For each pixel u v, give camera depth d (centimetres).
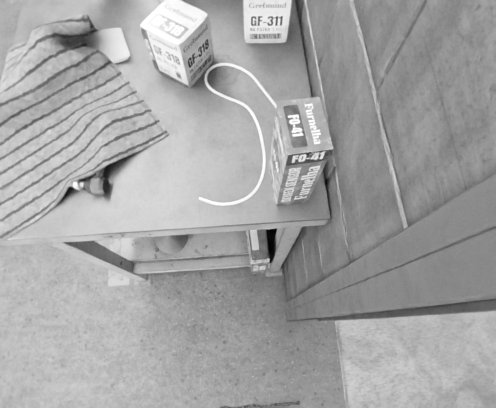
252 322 138.6
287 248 101.2
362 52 41.5
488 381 132.5
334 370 133.3
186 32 59.0
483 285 20.9
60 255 145.7
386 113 36.3
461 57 23.3
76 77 65.1
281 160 47.5
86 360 132.5
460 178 24.5
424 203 29.8
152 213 60.6
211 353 134.5
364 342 136.8
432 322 139.7
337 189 57.5
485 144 21.6
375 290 39.5
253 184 62.7
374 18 37.2
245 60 71.8
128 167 63.4
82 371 131.2
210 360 133.7
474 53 21.9
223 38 73.7
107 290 141.4
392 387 131.5
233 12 76.2
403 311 61.4
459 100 23.9
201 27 60.7
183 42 58.7
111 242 148.0
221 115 67.3
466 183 23.9
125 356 133.4
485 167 21.8
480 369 133.9
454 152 25.0
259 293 142.4
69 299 139.9
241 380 131.5
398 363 134.4
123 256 123.9
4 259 144.5
